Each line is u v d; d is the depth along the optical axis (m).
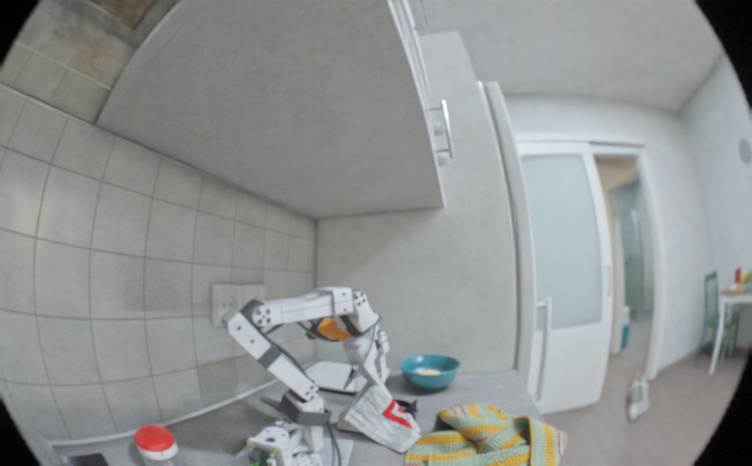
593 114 1.457
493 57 1.413
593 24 0.751
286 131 0.313
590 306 1.273
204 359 0.366
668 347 0.827
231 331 0.211
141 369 0.238
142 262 0.282
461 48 0.759
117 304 0.228
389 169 0.448
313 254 0.790
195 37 0.134
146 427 0.159
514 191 0.640
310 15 0.140
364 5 0.134
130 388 0.205
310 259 0.771
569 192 1.463
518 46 1.240
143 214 0.289
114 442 0.122
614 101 1.358
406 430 0.308
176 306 0.334
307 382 0.255
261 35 0.153
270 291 0.581
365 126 0.310
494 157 0.665
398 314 0.689
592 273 1.310
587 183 1.409
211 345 0.389
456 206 0.684
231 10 0.119
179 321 0.334
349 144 0.357
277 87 0.224
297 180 0.492
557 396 1.216
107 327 0.202
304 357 0.679
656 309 1.034
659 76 0.743
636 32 0.547
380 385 0.348
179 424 0.255
